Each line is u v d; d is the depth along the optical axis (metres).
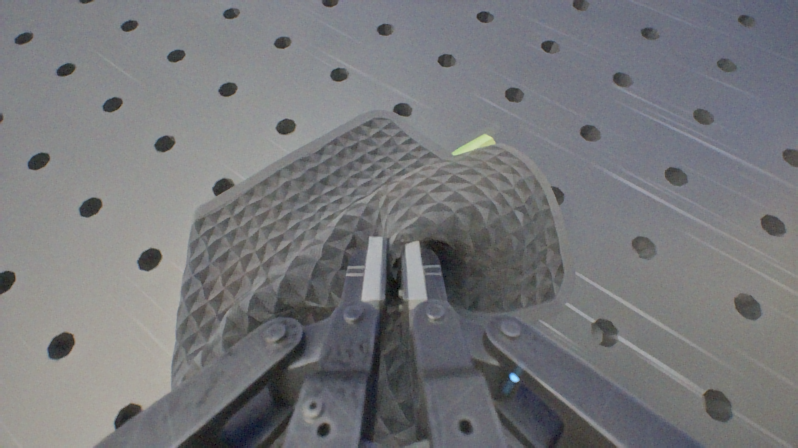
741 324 0.140
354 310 0.079
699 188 0.165
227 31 0.210
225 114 0.185
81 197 0.166
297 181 0.165
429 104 0.187
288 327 0.076
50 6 0.221
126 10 0.219
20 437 0.127
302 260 0.116
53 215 0.162
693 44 0.202
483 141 0.166
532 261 0.137
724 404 0.132
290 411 0.077
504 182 0.129
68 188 0.168
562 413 0.061
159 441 0.053
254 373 0.065
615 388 0.062
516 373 0.068
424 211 0.115
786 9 0.213
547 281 0.143
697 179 0.167
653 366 0.134
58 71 0.200
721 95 0.187
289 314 0.120
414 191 0.126
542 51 0.201
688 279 0.148
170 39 0.208
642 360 0.135
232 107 0.187
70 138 0.180
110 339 0.140
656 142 0.175
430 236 0.111
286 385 0.073
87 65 0.200
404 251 0.107
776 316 0.141
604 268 0.150
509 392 0.077
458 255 0.135
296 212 0.158
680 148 0.174
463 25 0.210
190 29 0.211
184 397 0.060
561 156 0.173
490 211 0.118
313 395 0.055
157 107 0.187
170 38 0.208
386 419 0.106
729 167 0.169
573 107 0.185
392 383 0.109
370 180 0.162
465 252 0.129
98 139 0.179
